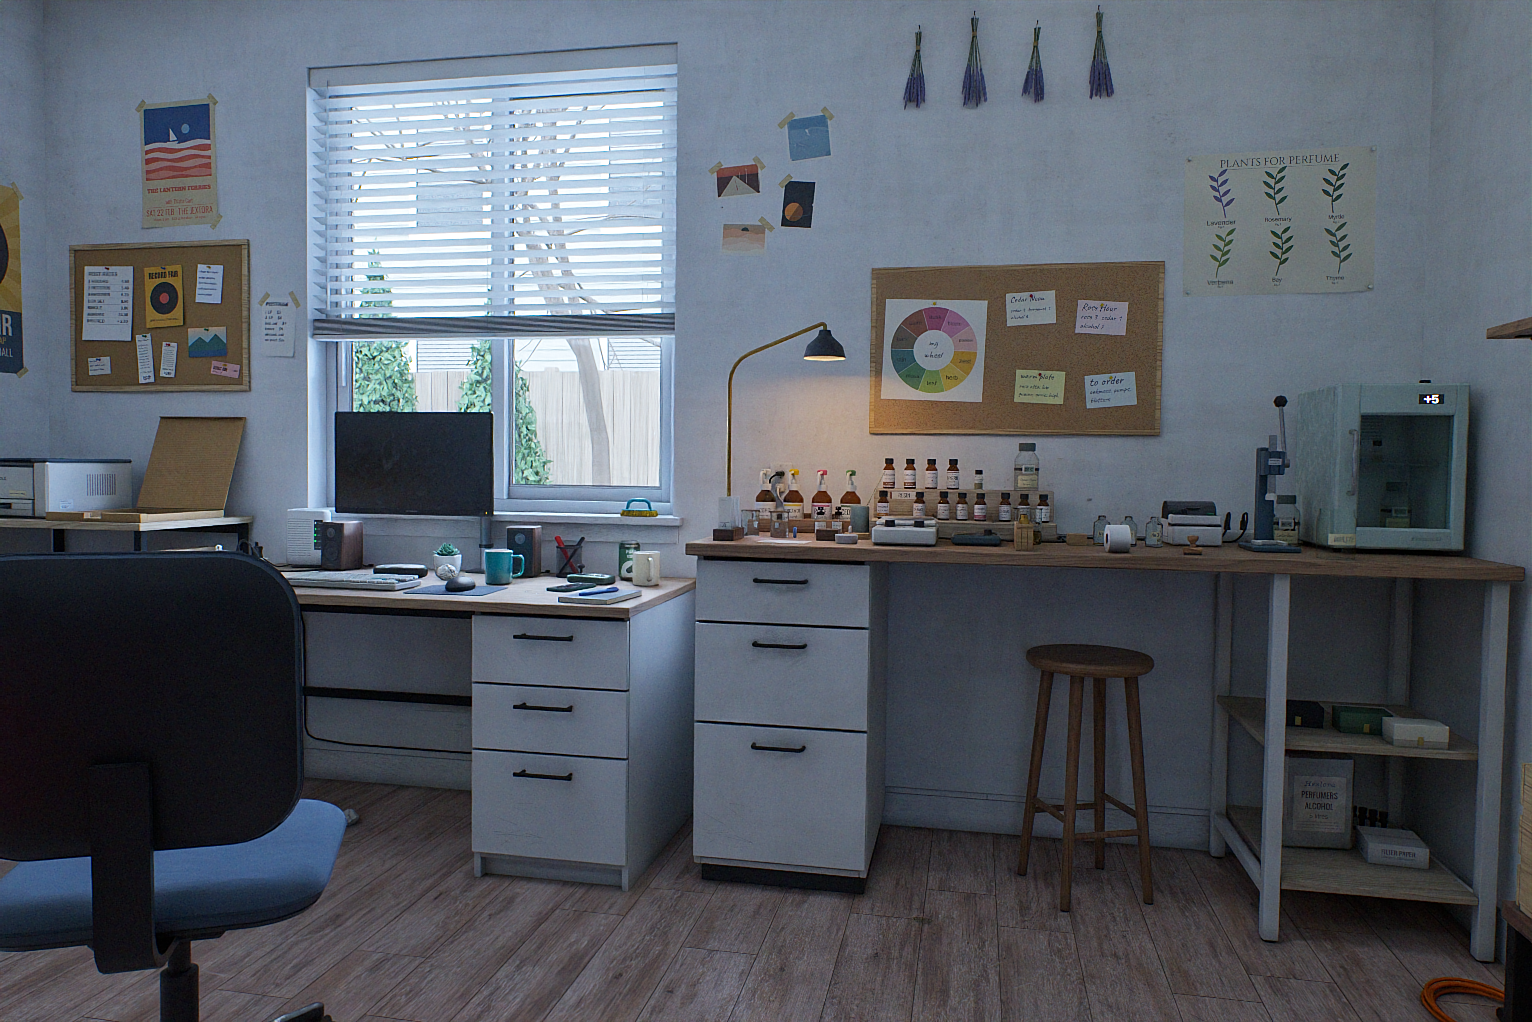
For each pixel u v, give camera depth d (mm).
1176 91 2958
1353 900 2669
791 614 2615
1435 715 2729
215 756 1396
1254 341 2941
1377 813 2739
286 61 3512
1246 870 2590
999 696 3118
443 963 2273
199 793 1398
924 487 3140
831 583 2591
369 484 3260
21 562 1315
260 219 3553
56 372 3739
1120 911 2584
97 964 1365
